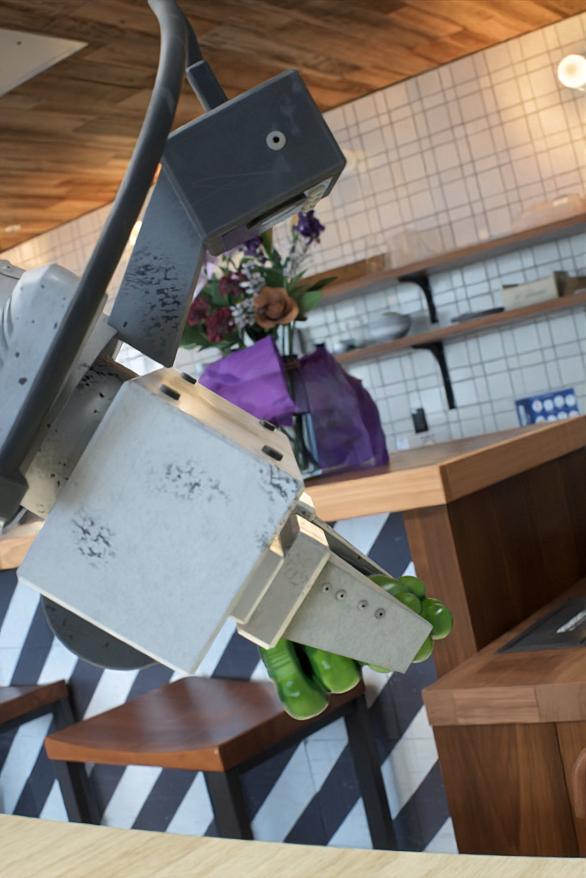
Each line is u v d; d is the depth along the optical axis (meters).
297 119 0.295
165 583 0.274
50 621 0.305
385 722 1.791
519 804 1.096
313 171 0.296
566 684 1.046
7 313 0.257
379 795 1.730
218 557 0.274
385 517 1.739
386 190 4.724
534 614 1.386
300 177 0.296
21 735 2.364
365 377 4.910
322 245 4.948
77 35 3.310
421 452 1.642
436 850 1.765
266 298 1.477
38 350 0.256
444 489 1.259
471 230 4.518
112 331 0.316
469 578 1.296
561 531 1.542
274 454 0.289
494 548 1.362
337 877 0.933
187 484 0.272
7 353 0.256
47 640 2.258
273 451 0.289
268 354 1.461
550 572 1.488
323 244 4.944
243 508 0.274
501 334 4.504
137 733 1.691
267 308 1.488
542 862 0.867
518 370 4.481
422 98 4.562
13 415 0.257
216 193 0.295
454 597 1.290
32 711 2.137
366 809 1.747
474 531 1.327
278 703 1.675
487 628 1.312
